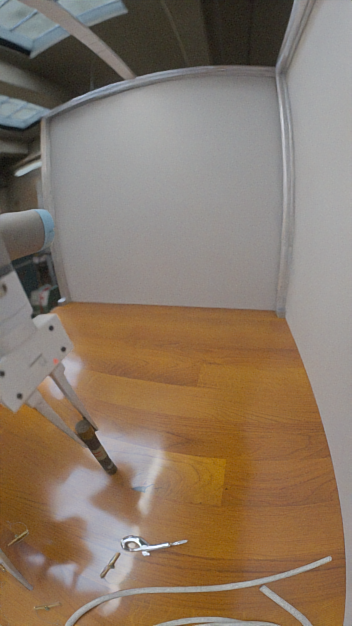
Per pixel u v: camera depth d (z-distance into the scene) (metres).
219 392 0.432
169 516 0.211
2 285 0.129
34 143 3.558
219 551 0.160
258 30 1.011
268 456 0.288
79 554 0.139
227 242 0.689
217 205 0.642
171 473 0.275
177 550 0.164
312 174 0.395
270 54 1.467
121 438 0.333
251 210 0.628
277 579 0.105
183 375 0.485
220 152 0.563
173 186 0.639
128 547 0.161
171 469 0.282
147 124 0.551
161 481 0.262
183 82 0.461
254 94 0.446
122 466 0.283
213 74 0.425
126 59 1.641
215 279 0.753
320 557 0.118
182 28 0.928
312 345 0.440
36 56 0.976
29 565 0.096
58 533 0.161
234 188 0.608
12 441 0.288
